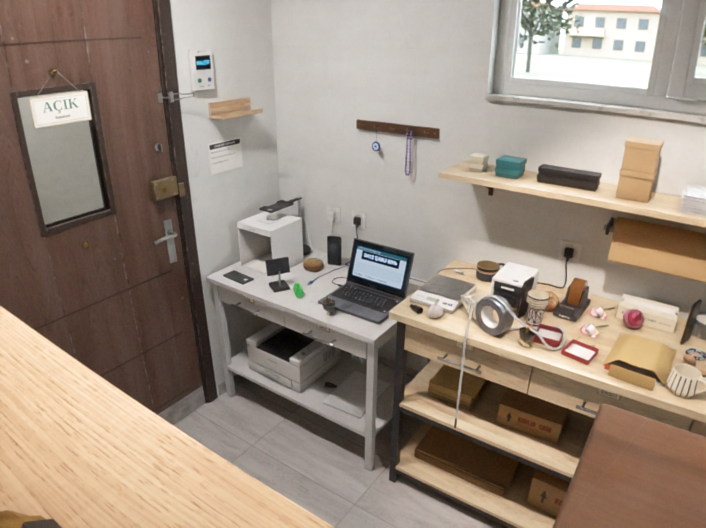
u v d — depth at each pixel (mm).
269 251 2798
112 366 2218
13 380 366
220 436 2551
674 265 1688
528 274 1935
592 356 1607
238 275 2519
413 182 2351
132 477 287
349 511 2141
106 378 2205
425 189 2327
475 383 2095
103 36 1827
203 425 2623
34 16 1607
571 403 1634
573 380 1603
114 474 288
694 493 200
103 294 2101
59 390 357
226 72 2350
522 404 1914
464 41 1991
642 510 195
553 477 1953
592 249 1980
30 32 1611
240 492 279
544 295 1803
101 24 1808
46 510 262
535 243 2111
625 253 1775
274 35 2515
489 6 1887
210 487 282
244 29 2370
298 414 2711
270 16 2482
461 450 2241
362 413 2380
